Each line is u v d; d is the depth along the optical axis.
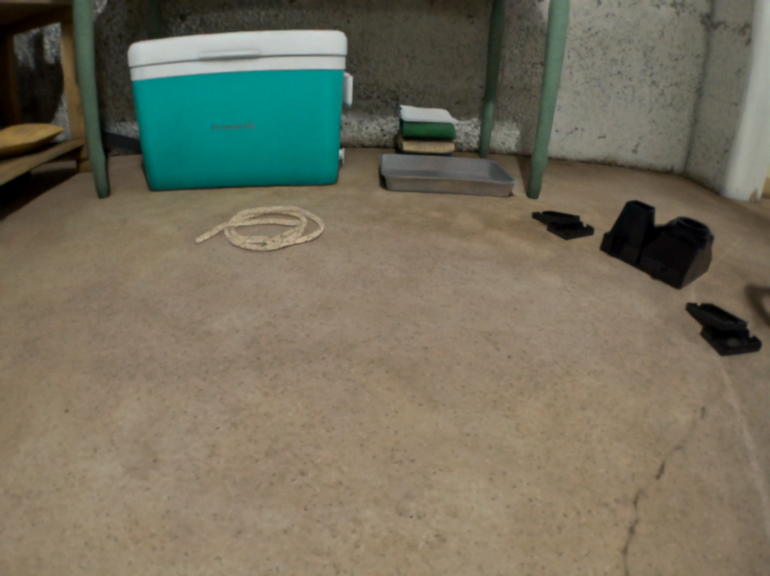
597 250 0.803
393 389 0.450
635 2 1.251
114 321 0.525
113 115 1.340
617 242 0.764
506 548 0.292
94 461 0.332
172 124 0.931
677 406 0.424
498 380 0.467
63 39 0.993
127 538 0.274
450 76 1.384
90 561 0.249
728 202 1.321
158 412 0.396
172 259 0.690
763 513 0.283
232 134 0.966
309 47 0.879
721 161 1.369
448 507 0.326
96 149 0.911
